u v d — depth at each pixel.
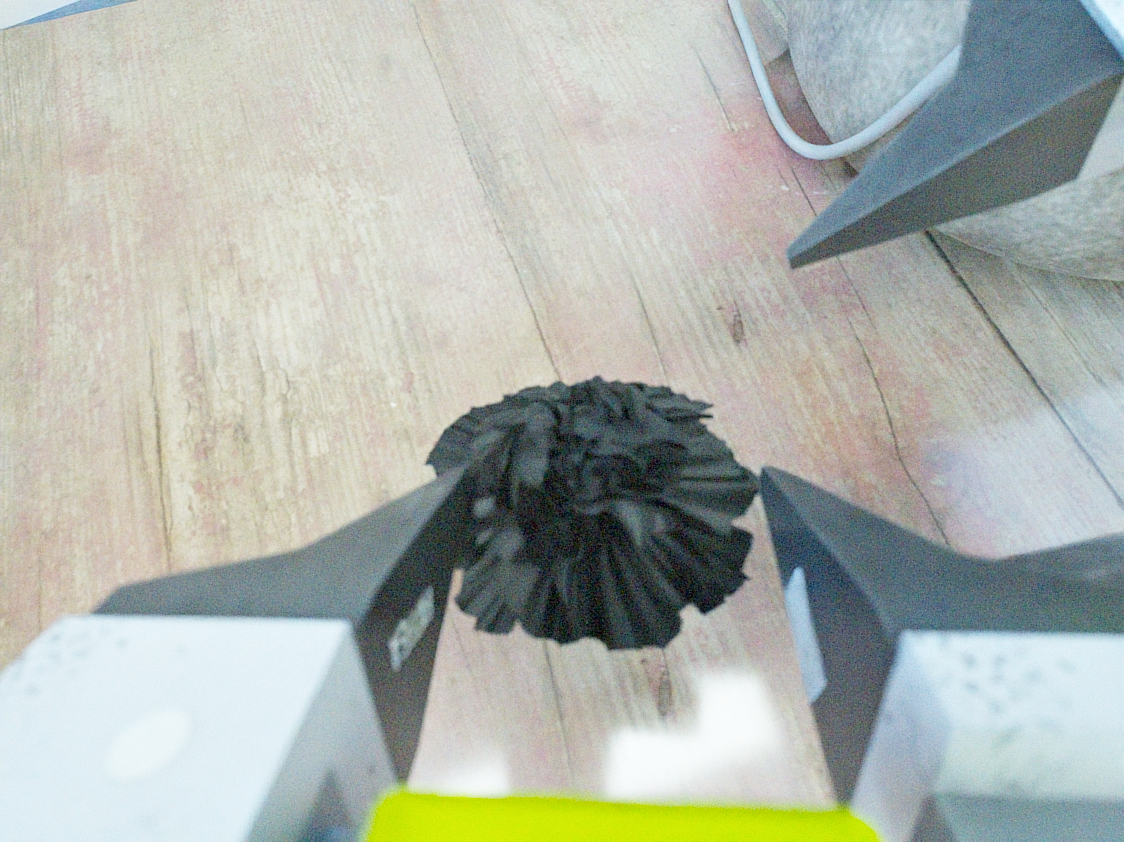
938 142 0.119
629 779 0.227
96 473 0.274
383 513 0.107
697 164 0.338
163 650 0.070
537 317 0.302
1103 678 0.059
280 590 0.081
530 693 0.238
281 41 0.379
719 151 0.342
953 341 0.295
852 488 0.268
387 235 0.322
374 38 0.379
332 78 0.366
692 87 0.360
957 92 0.118
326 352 0.296
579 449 0.123
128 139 0.349
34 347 0.298
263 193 0.333
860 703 0.077
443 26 0.382
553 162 0.340
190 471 0.274
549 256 0.316
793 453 0.274
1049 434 0.276
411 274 0.312
